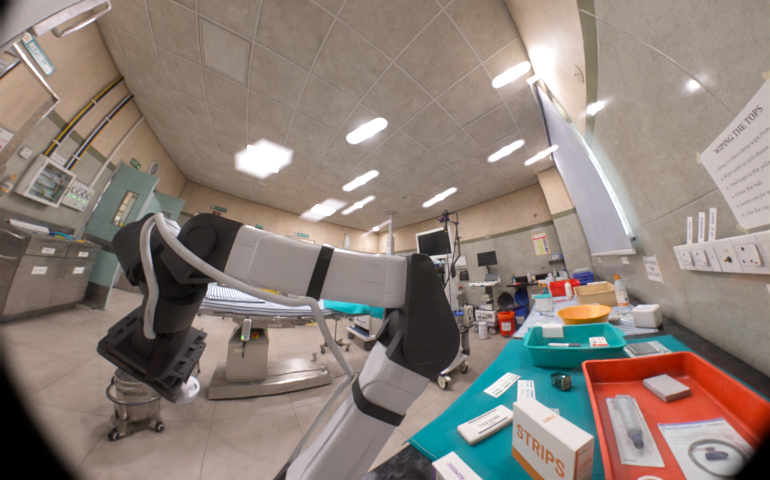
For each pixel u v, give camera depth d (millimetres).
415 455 159
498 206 3851
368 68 1394
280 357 1407
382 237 7050
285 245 144
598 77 458
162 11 522
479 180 3227
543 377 322
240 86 1364
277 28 979
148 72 861
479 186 3452
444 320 145
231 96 1443
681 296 224
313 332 2393
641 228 487
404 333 134
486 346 1926
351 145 2353
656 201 353
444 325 143
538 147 2281
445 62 1337
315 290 136
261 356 934
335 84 1518
